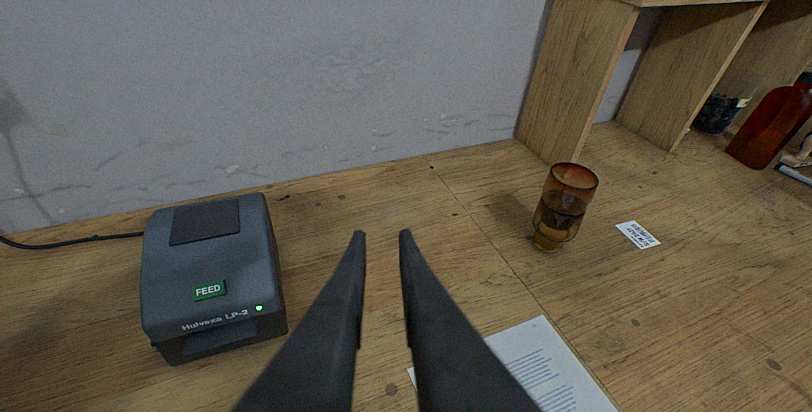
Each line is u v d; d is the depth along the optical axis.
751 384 0.469
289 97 0.632
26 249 0.556
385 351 0.470
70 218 0.611
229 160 0.659
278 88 0.615
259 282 0.415
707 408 0.442
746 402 0.451
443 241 0.623
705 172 0.844
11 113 0.495
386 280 0.554
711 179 0.823
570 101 0.721
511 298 0.544
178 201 0.668
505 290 0.554
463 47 0.706
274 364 0.071
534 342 0.491
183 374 0.432
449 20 0.660
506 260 0.600
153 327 0.379
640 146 0.915
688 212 0.727
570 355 0.480
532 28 0.741
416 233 0.633
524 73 0.806
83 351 0.446
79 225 0.599
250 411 0.060
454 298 0.537
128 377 0.426
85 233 0.586
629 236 0.661
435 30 0.662
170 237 0.418
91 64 0.496
